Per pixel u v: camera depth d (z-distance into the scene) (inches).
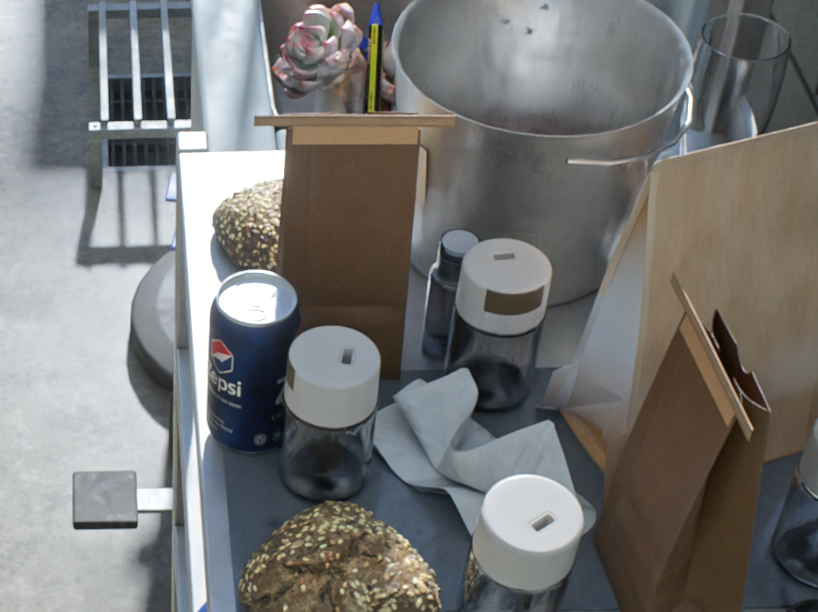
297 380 45.92
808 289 45.74
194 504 60.23
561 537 41.75
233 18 73.54
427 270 54.43
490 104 56.77
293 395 46.39
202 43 72.37
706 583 43.99
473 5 54.57
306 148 47.84
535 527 42.31
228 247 55.42
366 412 46.35
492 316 48.17
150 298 108.99
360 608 44.55
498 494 42.57
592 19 54.20
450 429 49.08
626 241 44.99
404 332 53.20
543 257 48.48
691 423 41.48
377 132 47.48
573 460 49.18
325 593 44.82
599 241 52.06
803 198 44.40
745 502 41.70
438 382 49.56
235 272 55.40
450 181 51.24
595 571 46.43
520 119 57.01
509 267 48.24
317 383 45.51
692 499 41.39
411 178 48.09
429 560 46.92
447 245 49.94
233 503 48.59
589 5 54.03
